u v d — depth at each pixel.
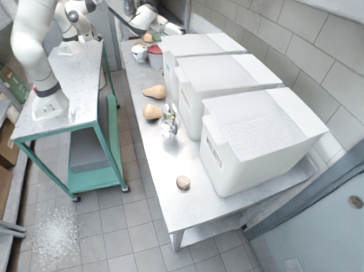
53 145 1.782
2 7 1.548
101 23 2.059
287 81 0.680
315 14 0.476
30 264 1.109
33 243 1.195
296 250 0.810
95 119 0.848
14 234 1.111
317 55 0.515
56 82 0.800
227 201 0.600
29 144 1.592
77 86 1.011
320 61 0.512
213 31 1.112
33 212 1.341
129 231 1.338
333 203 0.579
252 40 0.801
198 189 0.622
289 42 0.606
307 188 0.684
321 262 0.662
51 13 0.595
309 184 0.682
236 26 0.877
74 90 0.987
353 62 0.420
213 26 1.092
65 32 1.142
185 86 0.638
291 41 0.596
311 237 0.704
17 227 1.157
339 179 0.539
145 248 1.270
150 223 1.389
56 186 1.509
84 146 1.407
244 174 0.474
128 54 1.188
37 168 1.601
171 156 0.698
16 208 1.202
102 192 1.517
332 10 0.255
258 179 0.572
